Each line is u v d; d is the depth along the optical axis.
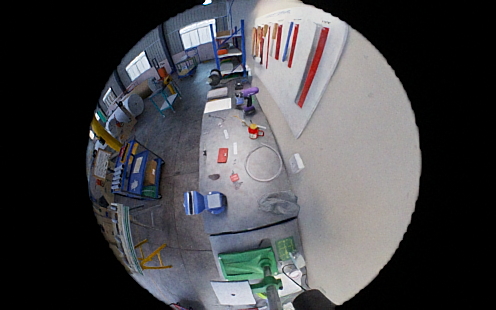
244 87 1.162
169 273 0.760
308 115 0.345
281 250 0.518
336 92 0.195
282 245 0.533
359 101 0.139
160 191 1.400
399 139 0.064
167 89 3.185
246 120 0.888
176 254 0.978
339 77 0.162
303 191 0.523
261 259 0.471
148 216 1.179
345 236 0.217
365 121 0.142
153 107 2.598
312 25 0.099
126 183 1.385
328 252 0.289
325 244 0.321
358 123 0.164
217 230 0.534
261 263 0.447
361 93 0.124
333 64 0.148
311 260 0.425
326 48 0.132
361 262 0.108
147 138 1.927
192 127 1.982
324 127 0.292
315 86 0.253
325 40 0.114
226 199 0.571
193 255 1.017
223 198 0.529
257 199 0.620
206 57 4.965
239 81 1.038
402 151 0.060
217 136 0.815
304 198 0.519
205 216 0.567
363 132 0.156
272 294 0.183
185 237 1.130
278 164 0.716
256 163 0.719
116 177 0.597
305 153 0.451
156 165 1.432
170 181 1.487
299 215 0.601
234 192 0.637
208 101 1.041
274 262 0.459
